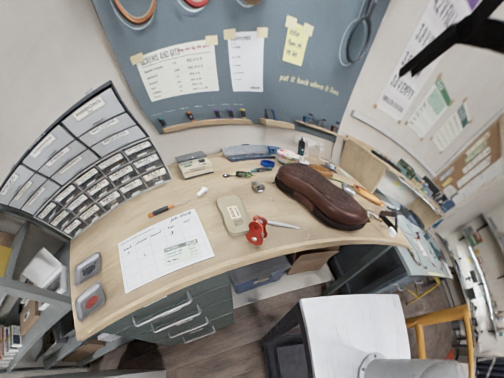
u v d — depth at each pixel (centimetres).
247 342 124.6
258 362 124.2
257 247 35.3
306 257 75.7
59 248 55.1
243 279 86.0
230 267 38.2
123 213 40.6
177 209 37.7
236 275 86.2
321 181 21.5
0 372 62.9
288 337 105.4
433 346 85.4
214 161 33.7
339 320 35.0
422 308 86.3
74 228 43.8
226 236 36.3
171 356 134.9
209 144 27.2
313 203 27.6
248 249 35.8
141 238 39.7
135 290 41.2
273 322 120.3
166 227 38.3
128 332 66.2
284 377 98.1
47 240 45.3
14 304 63.3
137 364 140.5
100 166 18.8
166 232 38.4
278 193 32.3
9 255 23.4
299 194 28.4
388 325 31.9
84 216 37.0
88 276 42.8
